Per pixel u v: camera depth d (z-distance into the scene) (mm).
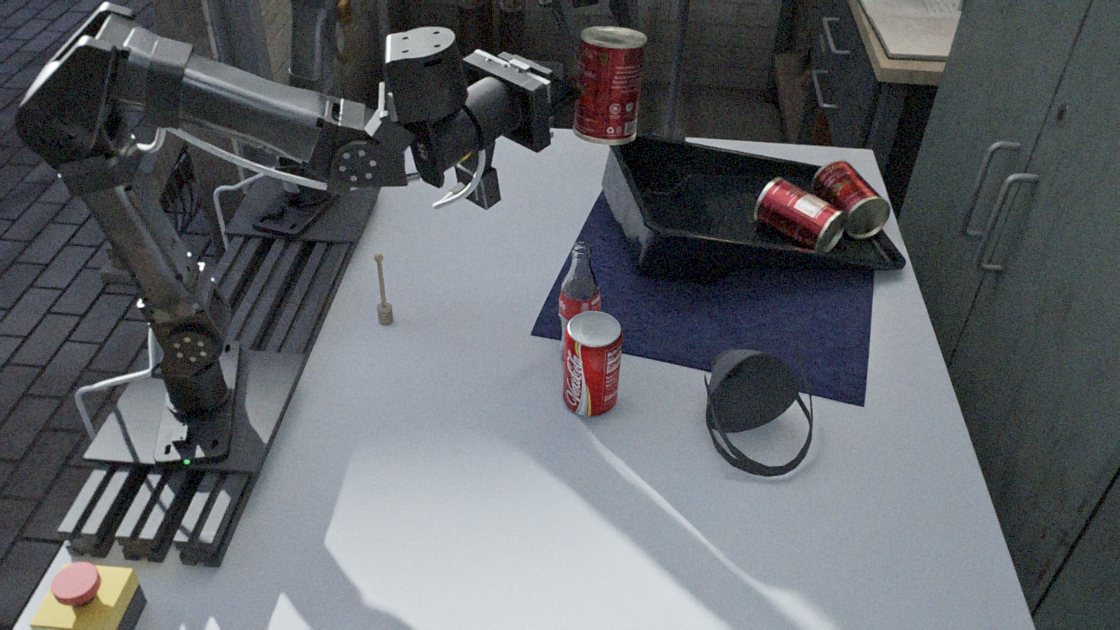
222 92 827
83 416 1110
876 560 1005
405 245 1411
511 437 1122
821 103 2270
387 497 1047
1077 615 1287
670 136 1640
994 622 953
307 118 851
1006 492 1367
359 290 1325
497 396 1174
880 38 1945
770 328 1287
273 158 2213
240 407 1080
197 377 1010
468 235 1436
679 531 1025
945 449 1132
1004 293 1429
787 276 1379
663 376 1212
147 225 906
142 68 800
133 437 1039
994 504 1405
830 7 2436
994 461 1417
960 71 1696
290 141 860
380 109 856
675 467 1095
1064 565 1225
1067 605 1275
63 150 822
